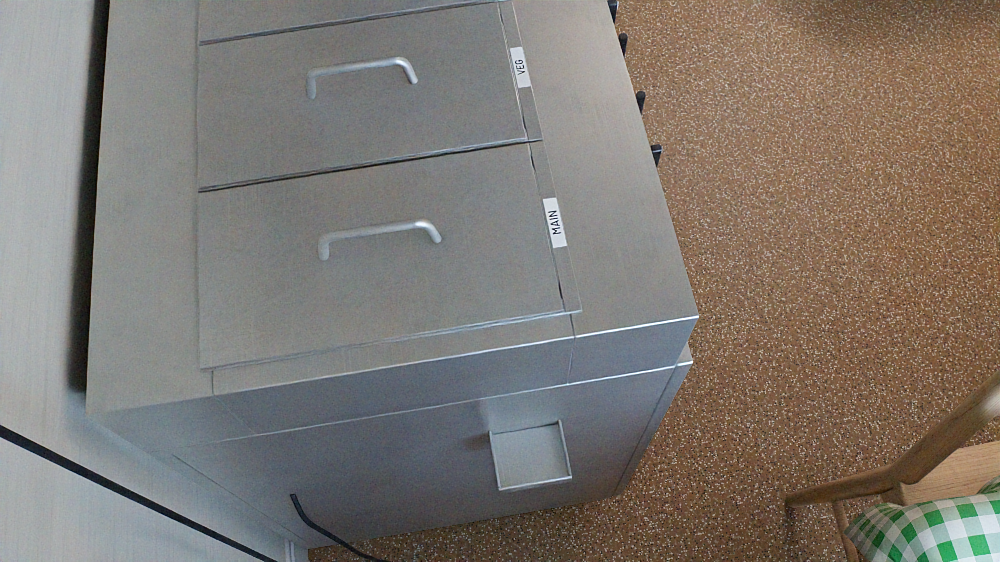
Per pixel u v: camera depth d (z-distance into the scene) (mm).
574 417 927
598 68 827
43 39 770
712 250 1726
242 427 773
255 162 779
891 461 1531
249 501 1030
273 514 1114
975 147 1826
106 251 748
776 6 2009
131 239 753
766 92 1898
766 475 1526
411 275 726
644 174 773
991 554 746
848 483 1228
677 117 1871
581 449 1067
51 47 785
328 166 776
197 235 754
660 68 1931
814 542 1472
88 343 773
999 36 1963
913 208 1762
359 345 702
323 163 777
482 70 821
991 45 1951
